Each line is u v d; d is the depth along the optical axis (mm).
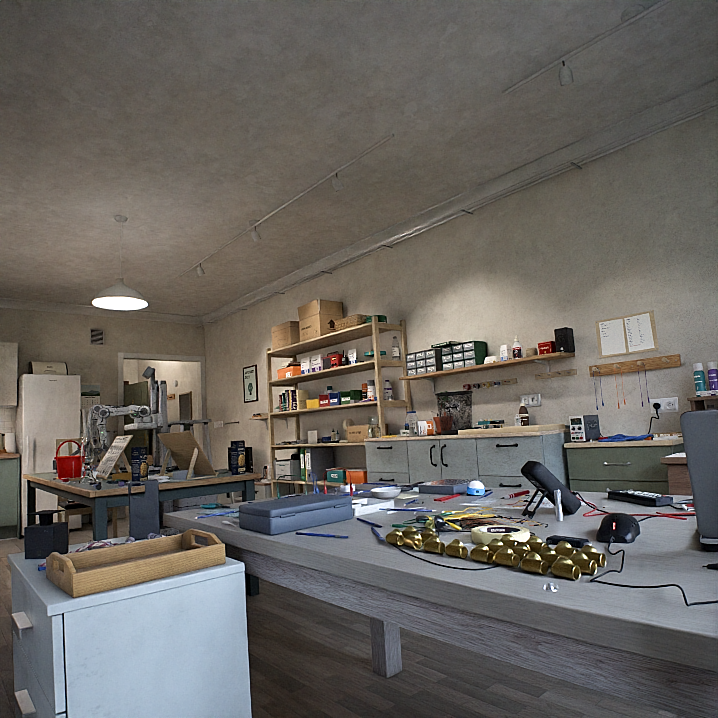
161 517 4733
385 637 1995
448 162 3511
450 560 875
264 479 5649
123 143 3018
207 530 1377
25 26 2069
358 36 2298
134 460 2785
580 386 3329
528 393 3614
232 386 6954
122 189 3583
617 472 2751
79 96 2557
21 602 1172
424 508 1428
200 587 1074
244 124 2926
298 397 5176
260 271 5658
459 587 743
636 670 595
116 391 6753
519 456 2989
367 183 3755
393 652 2011
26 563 1213
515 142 3290
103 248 4661
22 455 5404
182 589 1049
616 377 3154
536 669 694
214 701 1057
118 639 955
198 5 2056
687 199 2871
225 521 1370
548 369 3488
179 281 5821
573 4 2154
